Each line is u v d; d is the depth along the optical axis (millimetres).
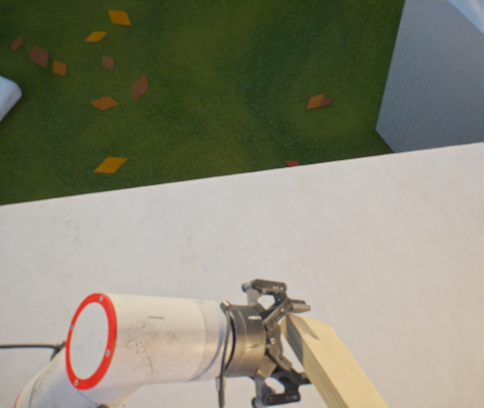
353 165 1074
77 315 515
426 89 1641
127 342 475
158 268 993
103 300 492
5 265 1010
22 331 953
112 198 1063
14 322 961
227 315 565
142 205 1053
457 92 1504
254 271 982
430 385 884
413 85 1698
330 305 948
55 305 971
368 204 1034
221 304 577
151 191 1067
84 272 996
